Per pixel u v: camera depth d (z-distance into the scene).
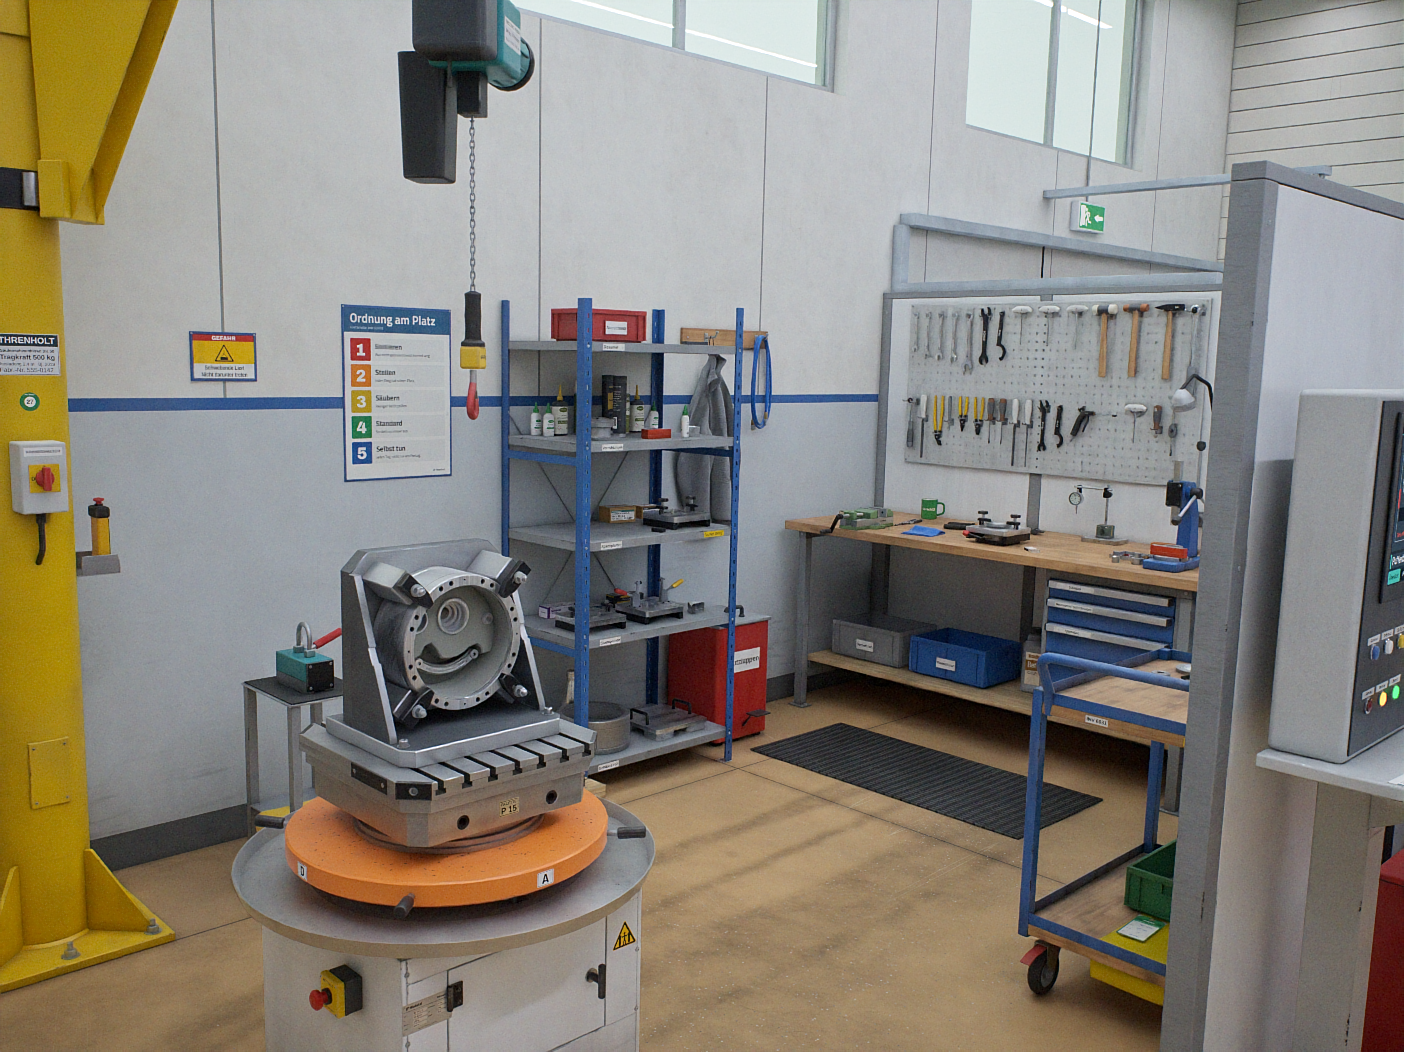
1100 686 3.304
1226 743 2.240
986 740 5.452
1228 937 2.361
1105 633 4.742
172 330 3.818
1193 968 2.277
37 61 3.046
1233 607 2.189
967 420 5.904
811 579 6.100
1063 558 4.851
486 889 2.385
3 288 3.088
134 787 3.903
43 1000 3.114
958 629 5.805
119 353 3.718
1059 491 5.603
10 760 3.254
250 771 3.855
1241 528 2.172
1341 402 2.059
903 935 3.575
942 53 6.330
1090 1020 3.132
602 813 2.738
